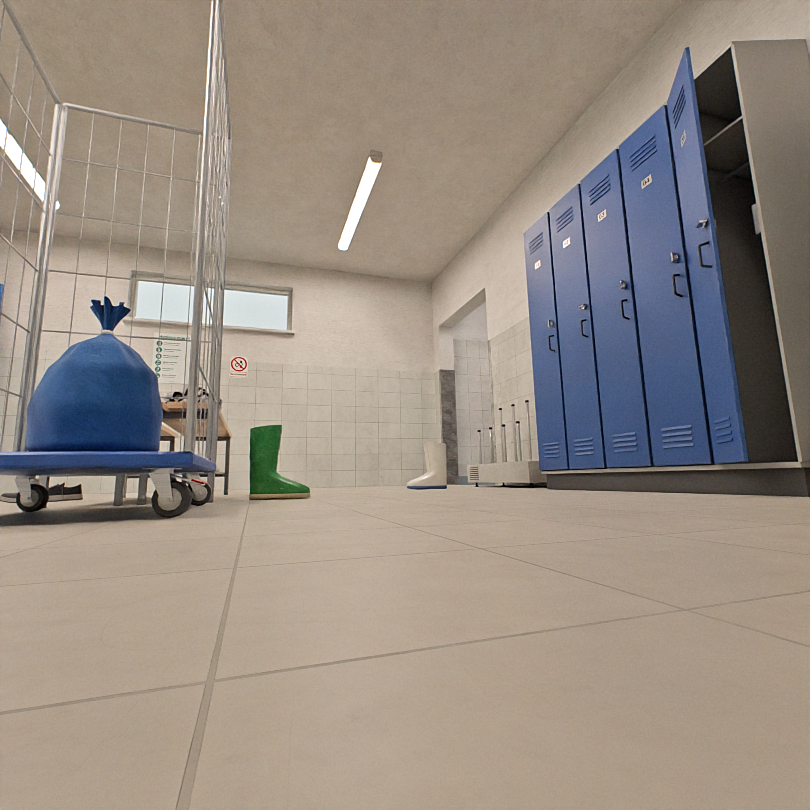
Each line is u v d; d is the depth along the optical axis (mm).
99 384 1446
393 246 5331
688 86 1819
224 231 2045
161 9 2608
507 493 2403
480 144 3723
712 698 187
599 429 2436
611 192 2410
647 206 2181
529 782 139
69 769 150
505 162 3943
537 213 3959
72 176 4003
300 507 1561
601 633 266
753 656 229
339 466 5521
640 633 265
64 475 1915
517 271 4237
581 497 1826
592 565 465
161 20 2670
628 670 216
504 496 2061
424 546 617
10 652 256
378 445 5722
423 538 699
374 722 174
